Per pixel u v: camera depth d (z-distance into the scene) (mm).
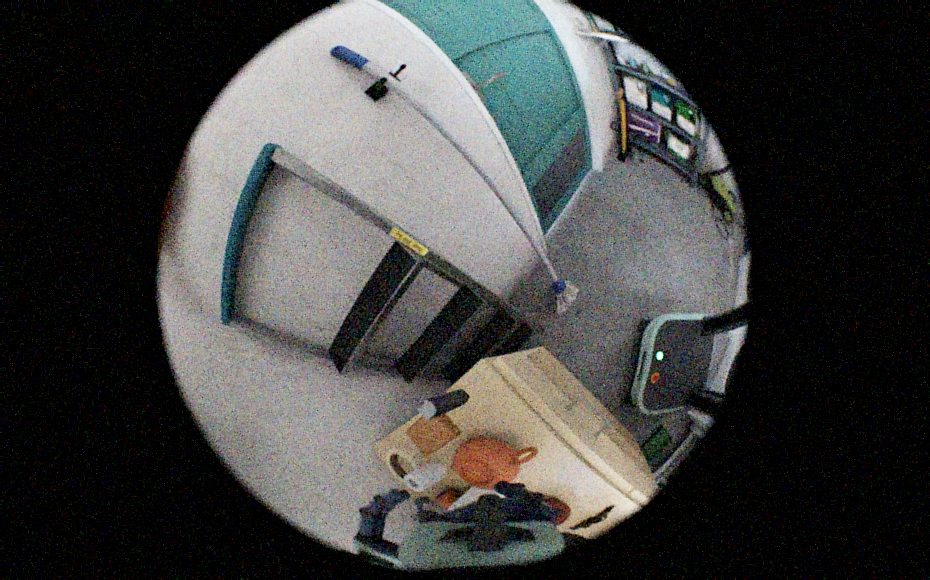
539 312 1062
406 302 641
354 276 463
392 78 192
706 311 344
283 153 171
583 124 718
